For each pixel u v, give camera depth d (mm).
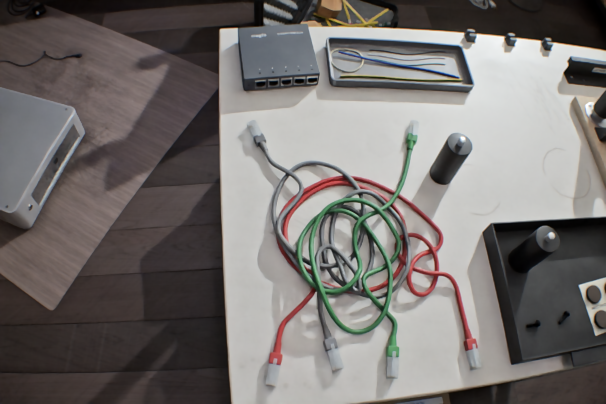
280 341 500
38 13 1550
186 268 1250
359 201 556
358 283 514
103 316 1174
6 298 1156
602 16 1934
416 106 649
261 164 586
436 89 660
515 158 634
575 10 1912
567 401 1207
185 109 1444
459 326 532
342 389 492
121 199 1304
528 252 523
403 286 544
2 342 1109
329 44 672
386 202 576
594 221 590
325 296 500
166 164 1364
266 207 564
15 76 1441
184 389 1129
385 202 575
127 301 1197
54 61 1479
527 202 608
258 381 486
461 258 565
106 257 1236
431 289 540
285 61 623
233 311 513
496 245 547
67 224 1257
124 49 1522
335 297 530
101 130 1385
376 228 569
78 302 1180
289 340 507
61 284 1190
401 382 501
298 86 641
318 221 547
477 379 509
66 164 1329
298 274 536
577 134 668
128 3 1618
